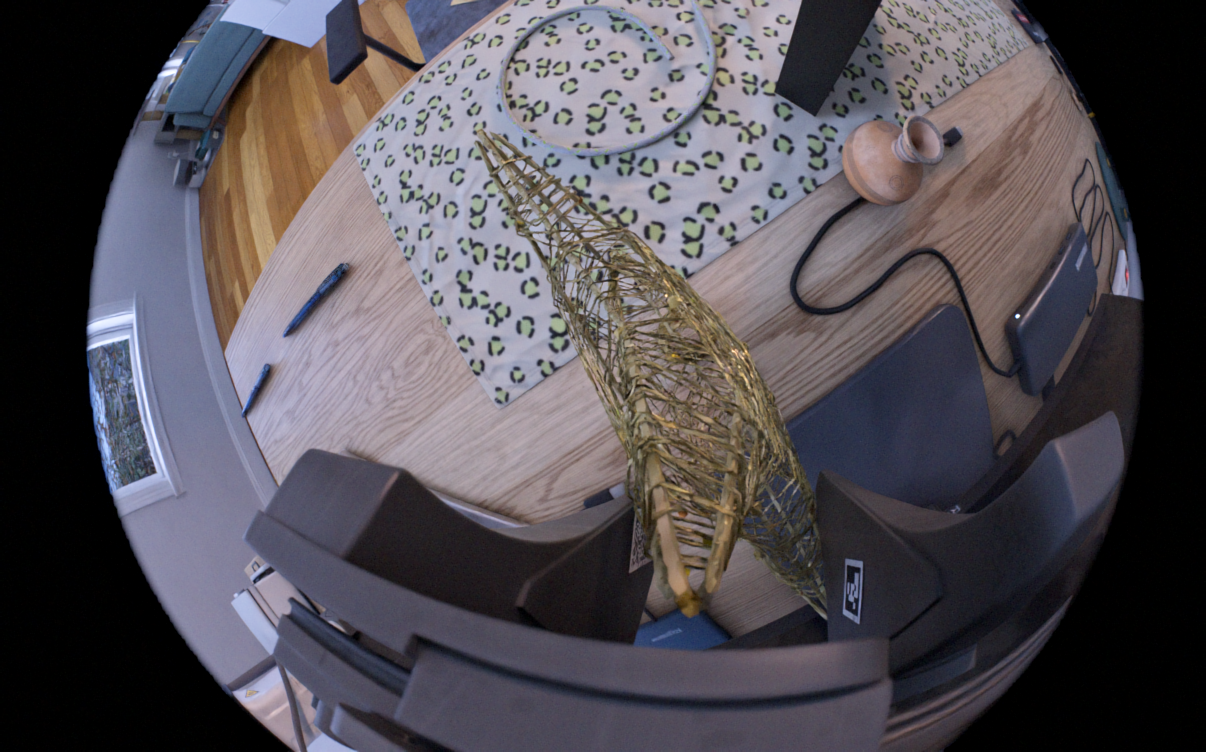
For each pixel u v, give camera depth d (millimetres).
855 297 261
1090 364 119
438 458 337
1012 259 226
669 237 283
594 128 285
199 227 1485
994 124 212
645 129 278
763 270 274
